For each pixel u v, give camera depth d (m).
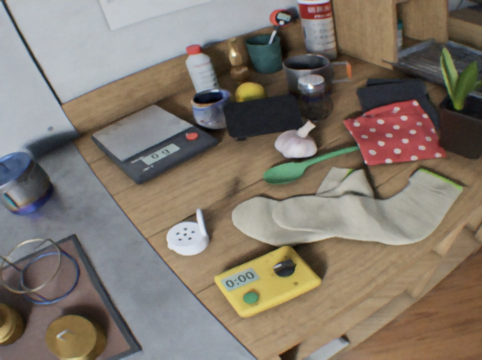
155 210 0.515
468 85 0.388
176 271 0.430
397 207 0.440
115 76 0.684
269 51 0.720
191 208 0.506
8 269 0.467
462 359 0.873
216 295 0.396
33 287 0.436
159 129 0.627
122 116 0.752
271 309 0.371
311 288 0.371
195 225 0.455
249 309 0.356
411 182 0.467
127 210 0.524
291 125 0.543
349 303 0.358
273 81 0.739
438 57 0.726
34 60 0.572
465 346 0.908
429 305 1.068
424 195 0.444
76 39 0.590
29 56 0.551
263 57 0.732
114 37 0.627
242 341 0.346
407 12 0.776
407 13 0.779
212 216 0.489
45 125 0.655
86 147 0.674
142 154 0.588
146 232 0.486
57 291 0.427
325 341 0.681
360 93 0.613
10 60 0.535
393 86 0.606
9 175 0.520
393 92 0.604
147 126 0.642
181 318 0.379
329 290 0.375
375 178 0.488
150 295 0.408
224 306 0.383
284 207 0.472
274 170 0.526
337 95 0.661
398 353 0.961
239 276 0.389
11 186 0.508
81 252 0.472
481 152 0.454
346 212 0.438
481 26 0.926
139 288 0.418
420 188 0.455
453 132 0.461
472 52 0.719
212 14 0.698
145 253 0.459
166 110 0.685
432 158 0.495
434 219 0.413
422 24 0.768
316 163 0.531
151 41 0.673
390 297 0.728
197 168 0.568
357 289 0.369
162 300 0.401
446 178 0.461
